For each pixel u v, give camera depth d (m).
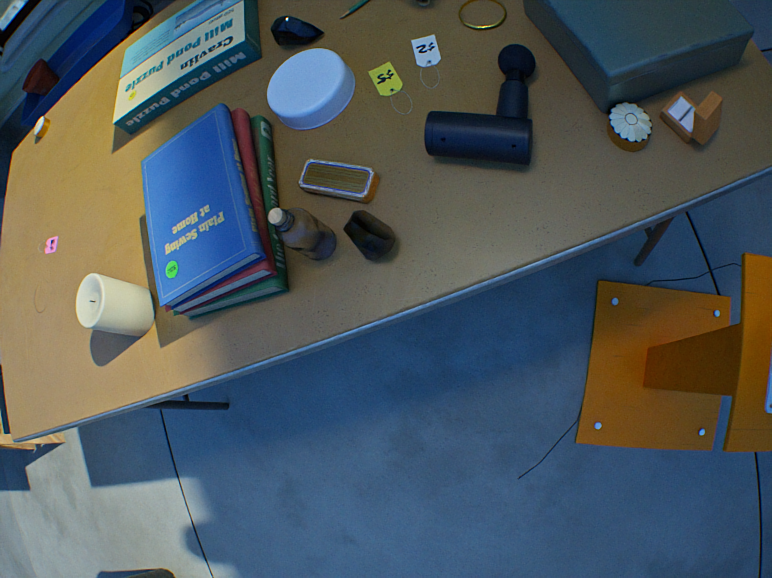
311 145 0.542
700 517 0.872
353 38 0.559
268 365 0.523
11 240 0.779
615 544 0.942
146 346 0.569
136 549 1.384
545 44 0.475
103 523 1.460
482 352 1.160
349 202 0.511
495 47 0.494
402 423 1.187
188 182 0.485
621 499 0.968
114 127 0.695
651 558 0.894
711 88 0.400
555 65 0.467
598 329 1.067
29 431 0.650
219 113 0.492
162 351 0.557
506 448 1.094
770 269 0.366
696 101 0.405
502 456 1.093
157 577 1.227
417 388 1.193
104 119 0.715
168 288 0.465
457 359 1.176
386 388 1.218
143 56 0.639
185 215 0.476
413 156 0.498
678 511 0.902
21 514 1.700
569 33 0.394
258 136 0.528
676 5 0.349
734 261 0.975
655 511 0.927
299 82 0.524
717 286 0.987
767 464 0.824
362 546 1.149
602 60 0.368
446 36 0.517
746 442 0.343
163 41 0.628
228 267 0.445
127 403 0.566
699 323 0.978
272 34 0.561
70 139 0.752
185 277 0.460
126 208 0.633
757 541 0.769
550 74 0.467
